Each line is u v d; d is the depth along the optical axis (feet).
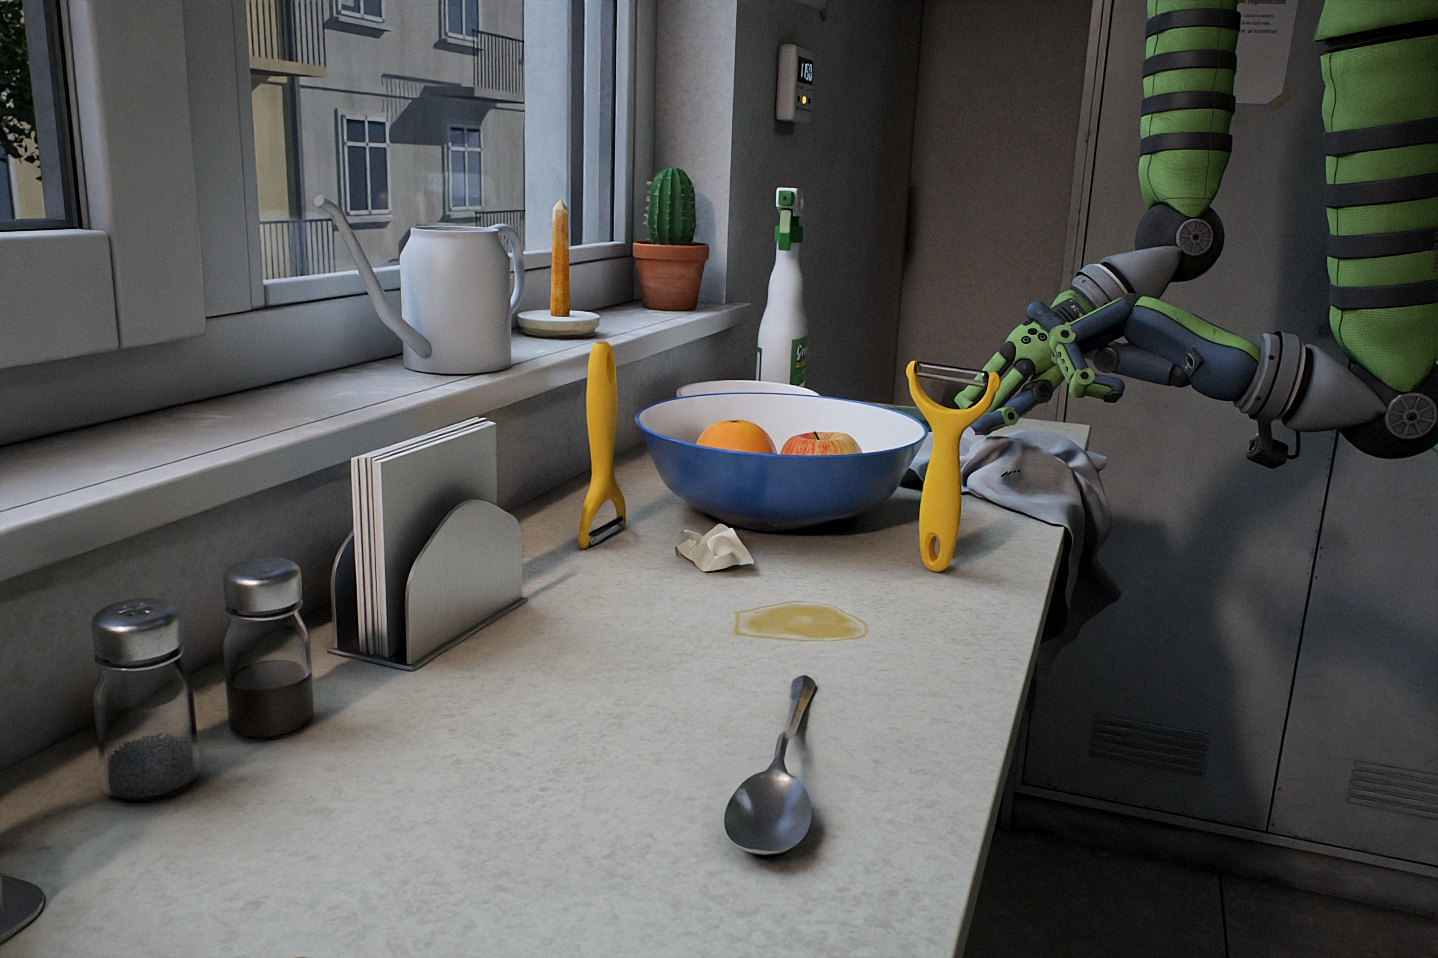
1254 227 5.997
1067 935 6.249
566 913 1.540
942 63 7.859
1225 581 6.449
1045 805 7.147
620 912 1.547
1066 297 3.550
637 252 4.437
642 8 4.463
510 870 1.628
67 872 1.583
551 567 2.834
